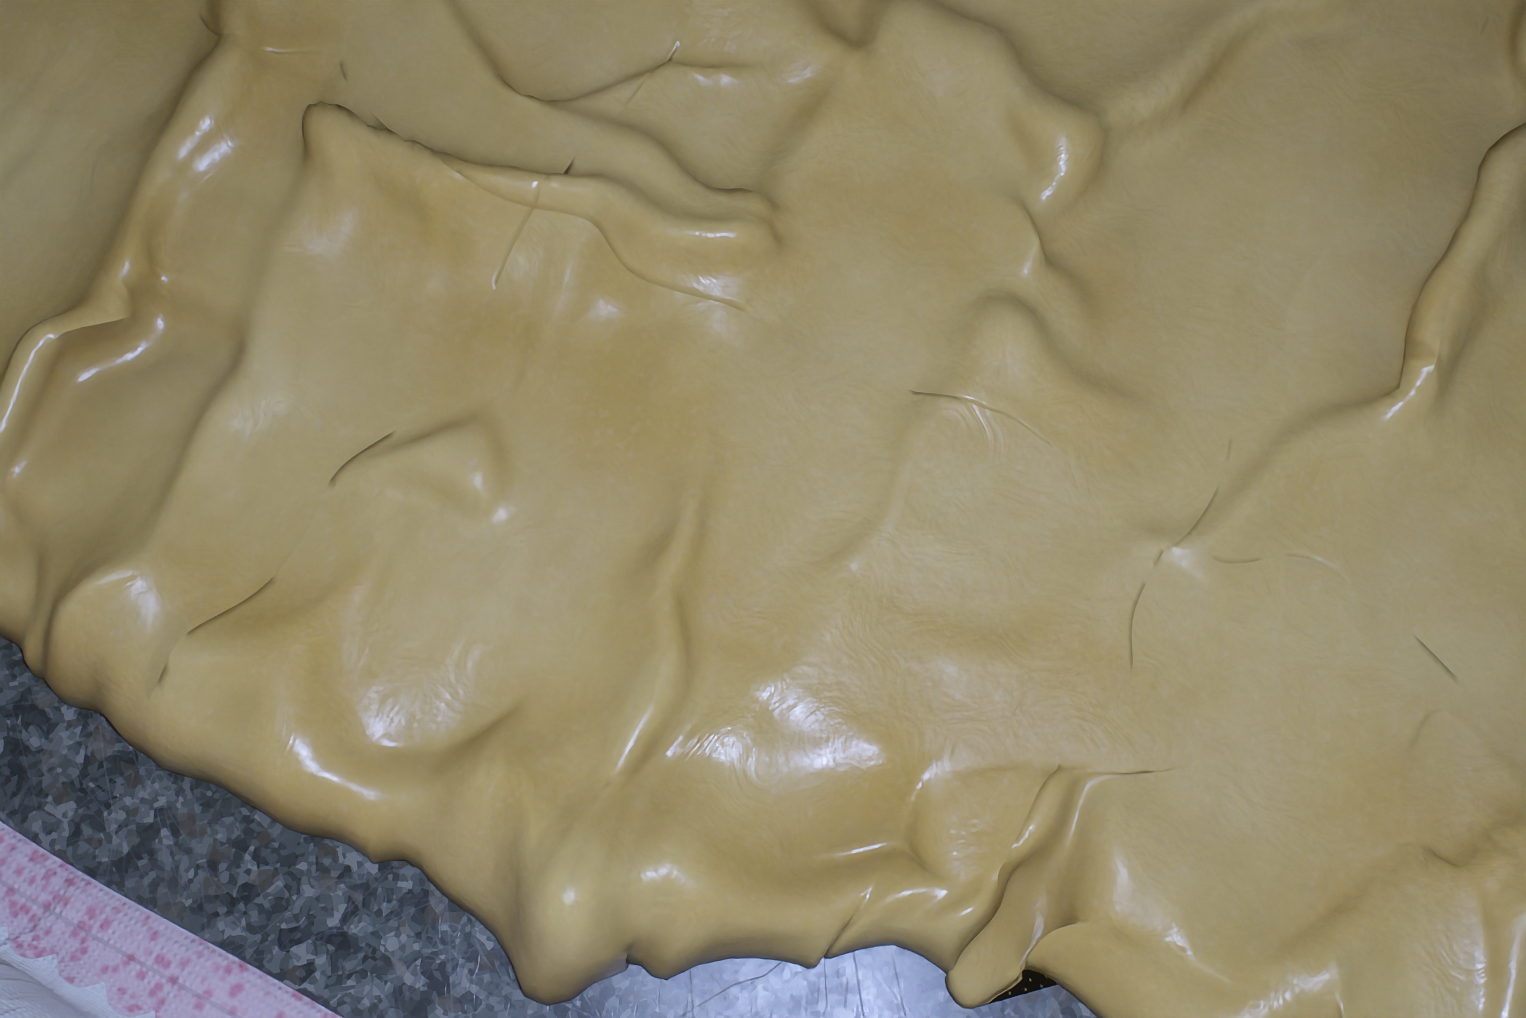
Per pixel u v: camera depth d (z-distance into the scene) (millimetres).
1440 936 435
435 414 479
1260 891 444
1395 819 451
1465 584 470
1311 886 446
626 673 449
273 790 444
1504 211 479
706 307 483
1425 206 503
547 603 462
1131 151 508
